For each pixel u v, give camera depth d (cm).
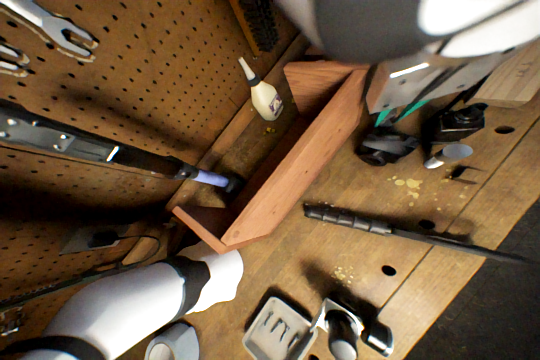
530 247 72.3
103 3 20.4
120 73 24.9
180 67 30.0
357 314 21.5
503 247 75.5
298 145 20.3
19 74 19.1
